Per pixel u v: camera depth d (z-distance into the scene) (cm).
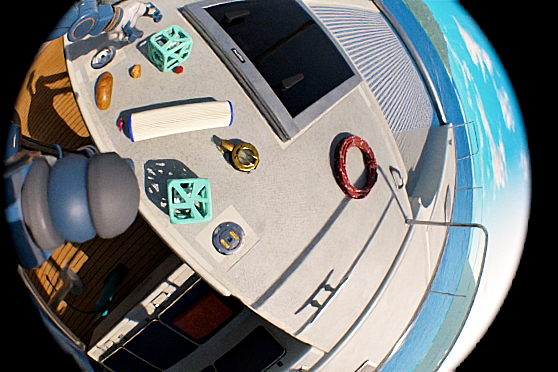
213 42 46.7
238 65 48.2
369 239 78.8
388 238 87.9
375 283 83.4
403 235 98.0
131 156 39.2
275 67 73.5
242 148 49.7
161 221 42.5
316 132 65.1
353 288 74.2
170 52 35.0
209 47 48.3
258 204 54.4
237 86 52.4
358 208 74.7
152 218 41.5
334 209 67.9
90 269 91.3
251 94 53.2
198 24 44.0
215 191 49.0
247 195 53.0
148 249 117.3
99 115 34.3
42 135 68.7
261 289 53.8
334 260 67.9
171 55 36.6
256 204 54.1
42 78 54.3
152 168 41.8
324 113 67.7
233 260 50.5
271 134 57.0
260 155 55.1
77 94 29.8
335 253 68.1
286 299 57.8
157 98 42.0
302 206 61.2
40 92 57.6
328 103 63.1
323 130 66.7
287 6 67.2
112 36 22.0
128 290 105.8
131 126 33.9
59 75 69.7
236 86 52.2
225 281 49.1
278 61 79.3
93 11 9.8
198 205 46.9
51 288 61.1
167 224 43.2
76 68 27.7
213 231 48.5
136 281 110.2
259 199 54.6
